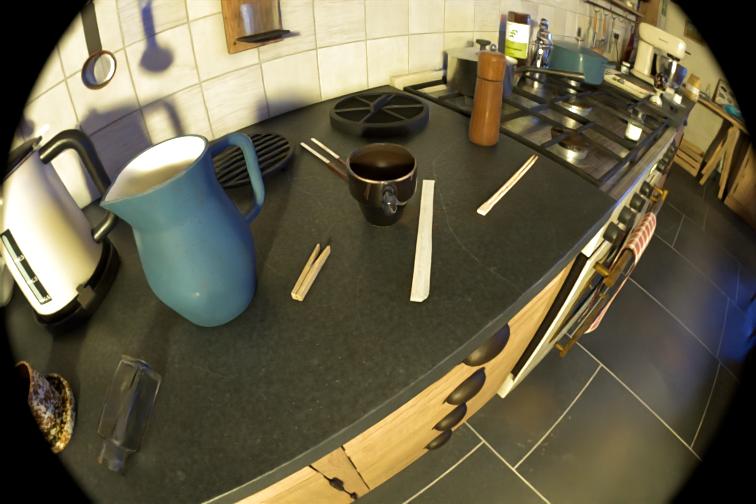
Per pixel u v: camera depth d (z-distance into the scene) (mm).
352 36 662
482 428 1047
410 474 944
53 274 259
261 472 214
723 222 1842
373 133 578
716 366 1019
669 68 1096
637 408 995
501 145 565
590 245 543
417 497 884
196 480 201
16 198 195
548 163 525
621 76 1223
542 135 690
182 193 216
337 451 366
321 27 607
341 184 480
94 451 195
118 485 178
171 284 247
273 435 238
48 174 243
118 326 305
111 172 500
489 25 863
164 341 296
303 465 245
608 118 827
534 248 382
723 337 1123
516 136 595
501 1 823
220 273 265
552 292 599
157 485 189
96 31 245
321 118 656
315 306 332
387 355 293
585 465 881
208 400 256
